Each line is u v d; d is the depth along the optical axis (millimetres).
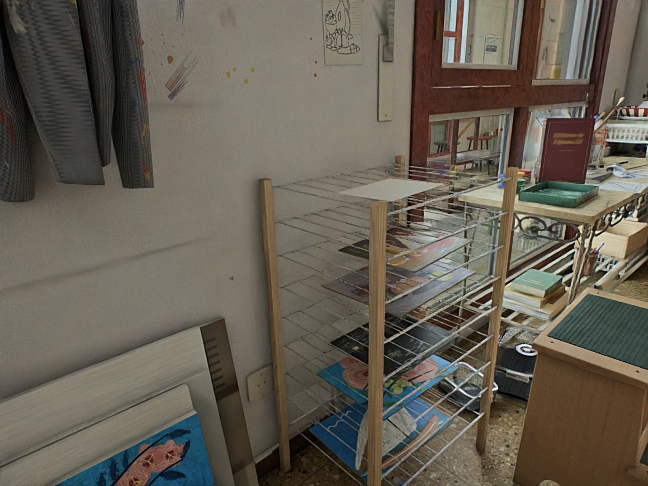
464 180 5190
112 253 835
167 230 897
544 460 1121
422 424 1221
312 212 1114
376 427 889
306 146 1087
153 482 852
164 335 947
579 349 1007
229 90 917
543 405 1085
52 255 768
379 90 1204
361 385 1120
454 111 1466
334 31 1061
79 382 812
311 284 1209
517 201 1429
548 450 1106
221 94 908
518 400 1518
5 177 635
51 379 814
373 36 1151
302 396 1290
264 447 1233
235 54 908
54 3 564
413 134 1335
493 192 1562
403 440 1167
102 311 848
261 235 1058
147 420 860
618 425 970
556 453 1092
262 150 1005
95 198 793
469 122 5127
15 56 587
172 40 819
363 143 1218
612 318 1131
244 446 1071
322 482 1220
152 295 908
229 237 999
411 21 1234
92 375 826
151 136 833
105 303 848
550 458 1107
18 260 736
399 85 1261
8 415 744
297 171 1086
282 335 1180
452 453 1305
